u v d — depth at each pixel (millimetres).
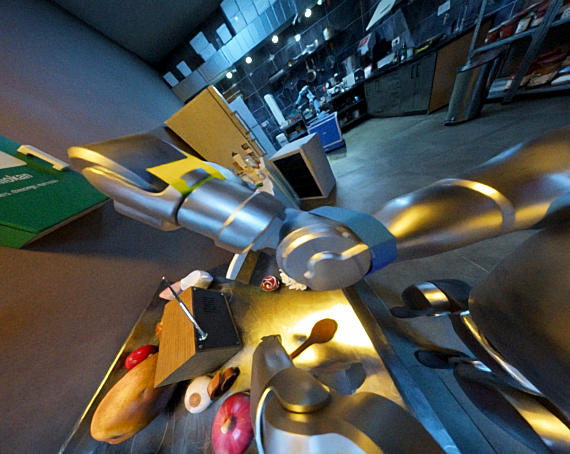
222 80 3019
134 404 261
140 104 1371
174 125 1489
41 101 676
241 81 3071
